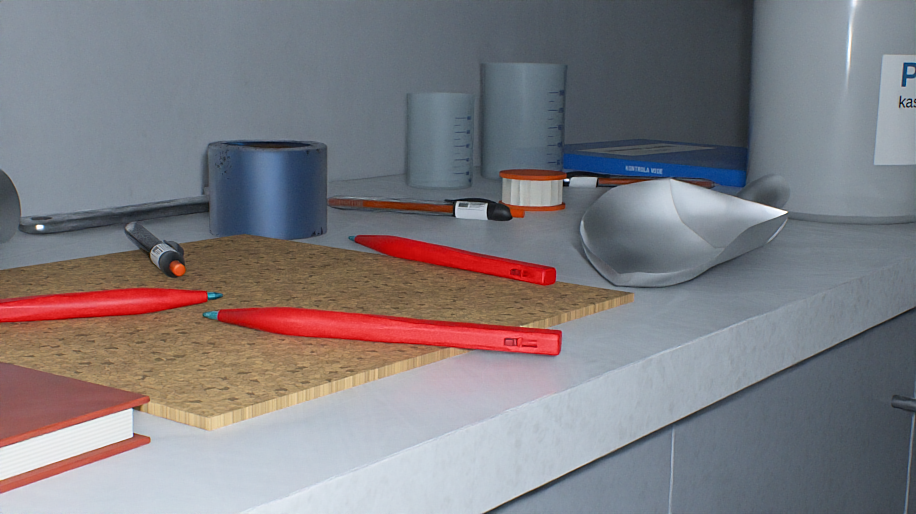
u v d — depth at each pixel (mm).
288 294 558
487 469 397
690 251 694
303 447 365
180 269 576
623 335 512
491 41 1176
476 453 391
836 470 746
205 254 654
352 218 822
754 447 644
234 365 437
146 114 869
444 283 590
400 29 1071
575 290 580
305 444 367
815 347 611
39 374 383
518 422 408
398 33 1070
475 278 604
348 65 1025
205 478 338
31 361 437
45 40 799
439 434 379
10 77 783
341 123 1026
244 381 417
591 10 1309
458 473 385
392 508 361
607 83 1351
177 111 890
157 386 409
